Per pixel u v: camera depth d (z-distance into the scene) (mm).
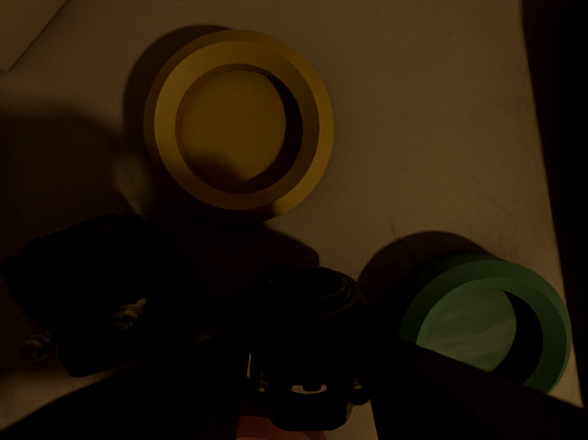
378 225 122
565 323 107
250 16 113
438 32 114
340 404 93
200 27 113
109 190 119
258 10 113
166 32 113
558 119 118
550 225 122
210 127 108
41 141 117
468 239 123
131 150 118
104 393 53
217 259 123
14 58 112
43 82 115
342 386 99
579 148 119
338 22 114
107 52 114
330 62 115
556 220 122
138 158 118
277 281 105
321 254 123
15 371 127
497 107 117
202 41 97
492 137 118
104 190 119
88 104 116
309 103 99
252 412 115
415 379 64
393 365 77
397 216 121
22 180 119
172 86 98
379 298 125
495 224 122
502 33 114
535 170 120
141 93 116
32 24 108
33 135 117
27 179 119
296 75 97
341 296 92
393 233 122
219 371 77
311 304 87
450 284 105
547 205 121
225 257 123
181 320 125
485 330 117
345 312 87
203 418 67
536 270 124
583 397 130
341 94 116
